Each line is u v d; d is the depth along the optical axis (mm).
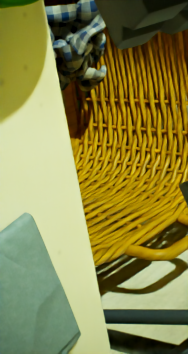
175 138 1122
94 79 1075
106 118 1175
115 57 1138
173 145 1122
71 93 1189
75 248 588
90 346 607
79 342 597
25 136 544
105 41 1066
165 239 1180
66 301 572
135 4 109
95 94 1248
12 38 530
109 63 1144
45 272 552
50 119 561
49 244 567
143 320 767
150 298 999
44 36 552
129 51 1120
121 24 115
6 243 522
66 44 1018
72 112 1193
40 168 556
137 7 109
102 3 118
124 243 957
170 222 1017
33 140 549
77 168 1180
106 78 1158
